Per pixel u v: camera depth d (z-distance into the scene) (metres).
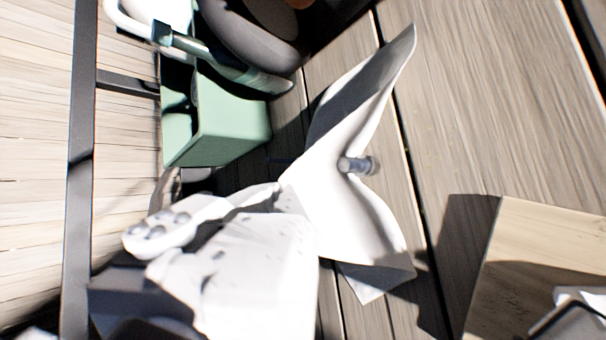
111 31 1.840
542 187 0.166
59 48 1.577
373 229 0.193
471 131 0.198
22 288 1.234
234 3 0.229
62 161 1.460
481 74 0.193
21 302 1.221
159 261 0.061
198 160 0.481
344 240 0.170
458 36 0.206
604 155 0.145
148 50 2.028
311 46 0.327
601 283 0.140
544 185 0.165
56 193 1.409
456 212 0.205
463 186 0.202
